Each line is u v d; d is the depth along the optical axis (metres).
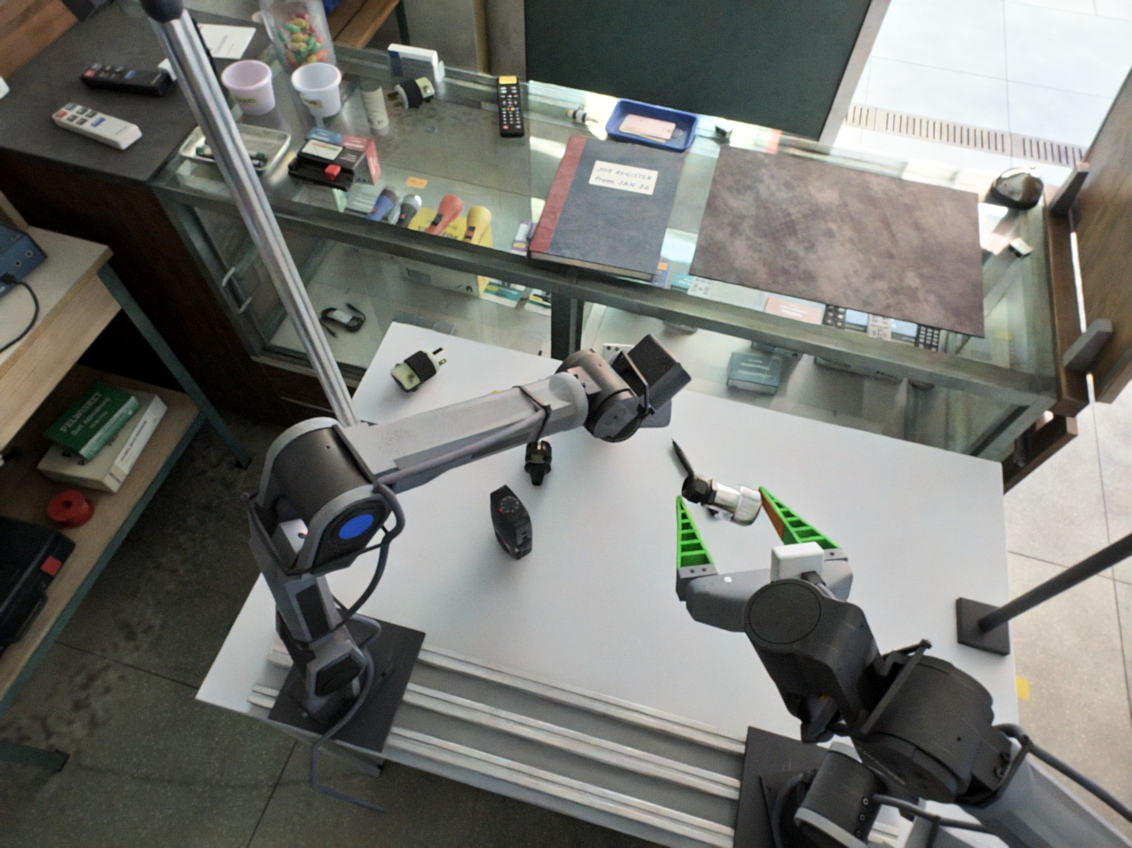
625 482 1.017
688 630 0.907
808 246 1.190
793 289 1.138
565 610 0.917
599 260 1.136
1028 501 1.982
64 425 1.555
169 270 1.465
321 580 0.595
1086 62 3.121
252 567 1.825
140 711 1.639
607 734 0.840
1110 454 2.070
